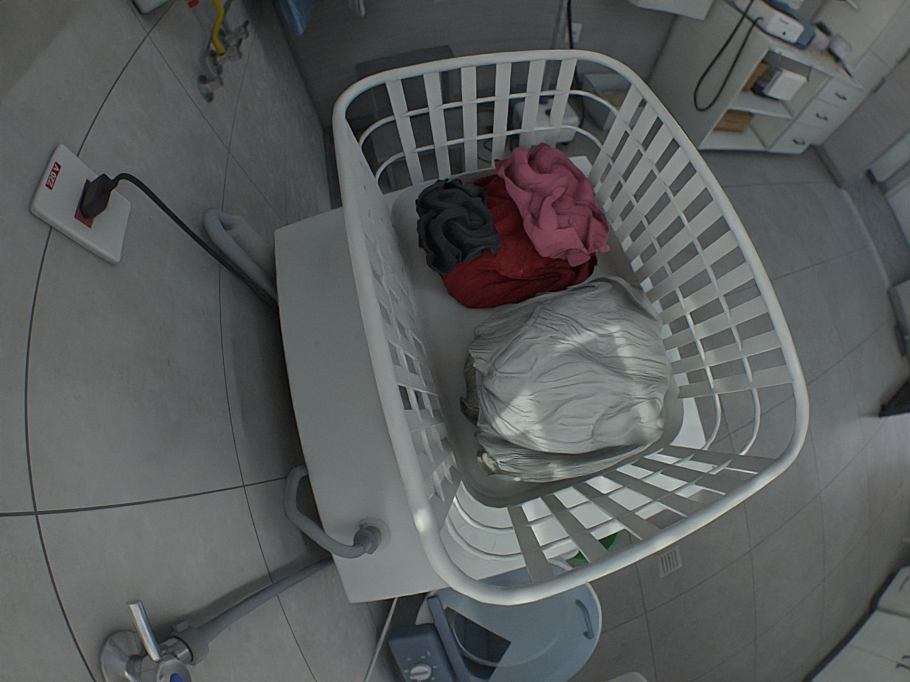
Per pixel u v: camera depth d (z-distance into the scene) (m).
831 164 1.664
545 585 0.202
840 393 1.289
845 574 1.006
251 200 0.622
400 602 0.806
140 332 0.273
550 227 0.409
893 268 1.524
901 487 1.094
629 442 0.313
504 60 0.329
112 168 0.231
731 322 0.311
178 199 0.367
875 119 1.047
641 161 0.373
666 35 1.290
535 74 0.358
